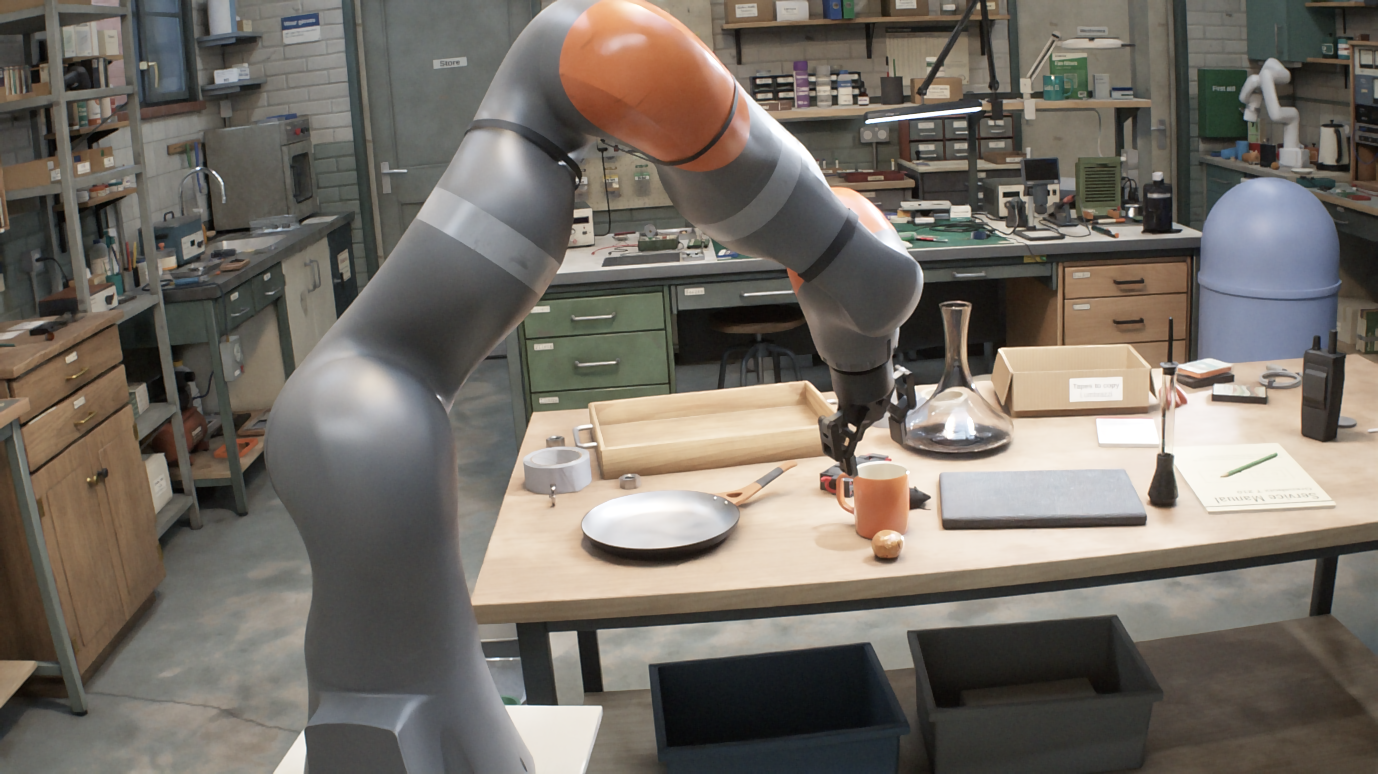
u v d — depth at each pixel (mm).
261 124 5462
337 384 1024
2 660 2894
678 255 3883
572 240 4189
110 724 2814
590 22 1046
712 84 1069
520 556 1749
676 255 3886
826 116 4373
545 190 1068
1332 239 3388
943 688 2359
